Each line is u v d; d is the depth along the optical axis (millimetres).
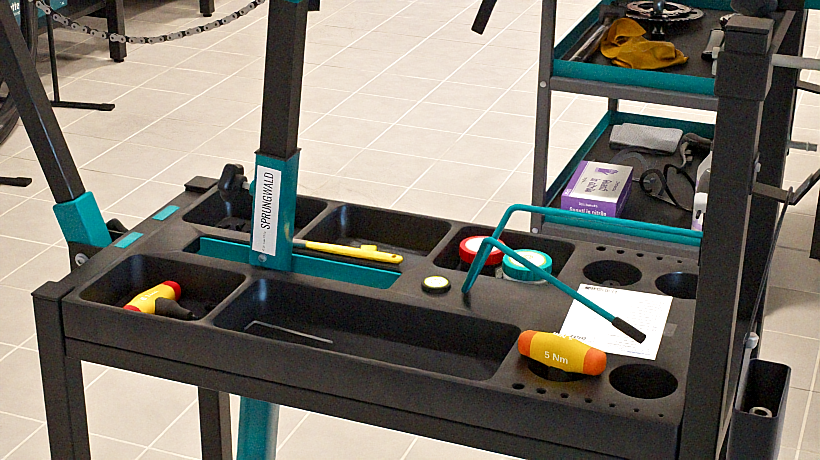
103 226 1710
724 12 3147
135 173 3444
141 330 1484
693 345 1246
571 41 2885
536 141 2737
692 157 3121
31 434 2350
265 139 1536
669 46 2782
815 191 3386
